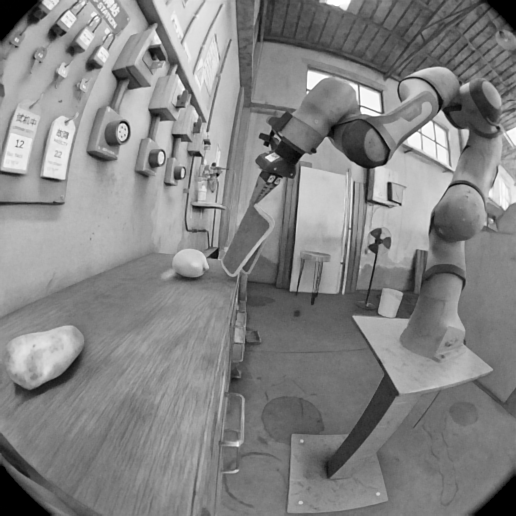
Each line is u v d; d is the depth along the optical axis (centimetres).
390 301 226.0
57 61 9.1
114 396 11.4
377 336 43.9
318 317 223.0
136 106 40.4
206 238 174.0
